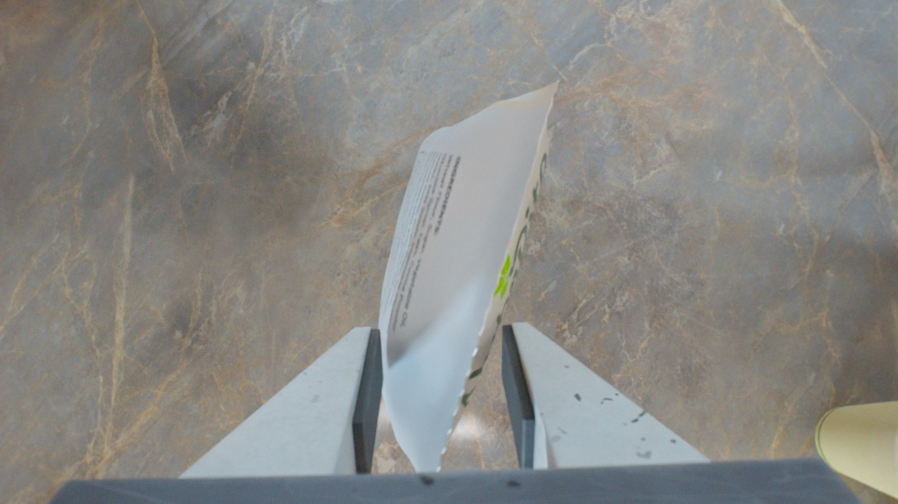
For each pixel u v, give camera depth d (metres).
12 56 0.691
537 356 0.108
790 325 0.534
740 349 0.534
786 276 0.543
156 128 0.648
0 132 0.669
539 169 0.117
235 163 0.628
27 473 0.578
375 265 0.587
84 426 0.582
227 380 0.577
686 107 0.589
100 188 0.639
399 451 0.546
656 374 0.537
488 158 0.109
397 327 0.126
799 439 0.512
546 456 0.085
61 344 0.604
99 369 0.594
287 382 0.571
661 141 0.584
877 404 0.449
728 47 0.599
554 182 0.587
